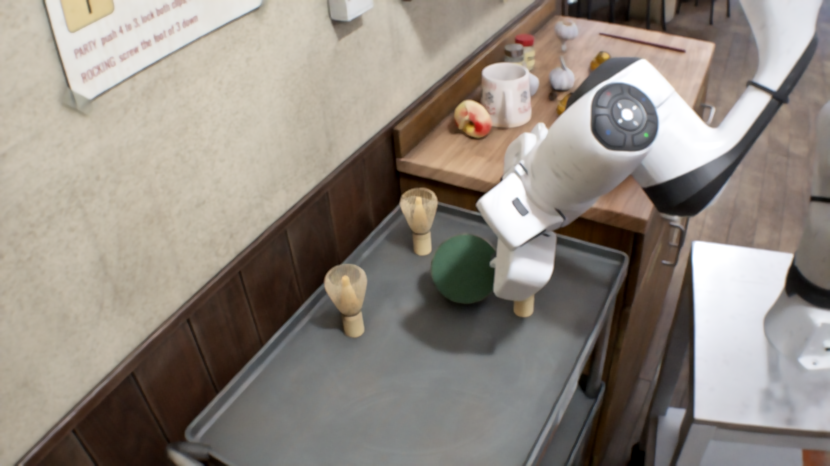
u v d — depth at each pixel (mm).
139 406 787
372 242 1099
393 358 903
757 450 1211
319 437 805
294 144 945
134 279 739
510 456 761
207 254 841
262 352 902
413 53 1176
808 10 561
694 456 928
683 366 1814
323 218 1058
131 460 791
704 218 2355
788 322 932
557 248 1062
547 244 742
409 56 1166
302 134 956
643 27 3927
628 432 1658
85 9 582
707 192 629
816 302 874
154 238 753
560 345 896
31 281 610
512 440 780
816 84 3227
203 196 809
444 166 1164
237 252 893
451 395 844
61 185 619
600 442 1370
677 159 631
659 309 1831
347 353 916
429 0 1177
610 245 1074
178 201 773
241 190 870
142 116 692
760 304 1039
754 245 2206
